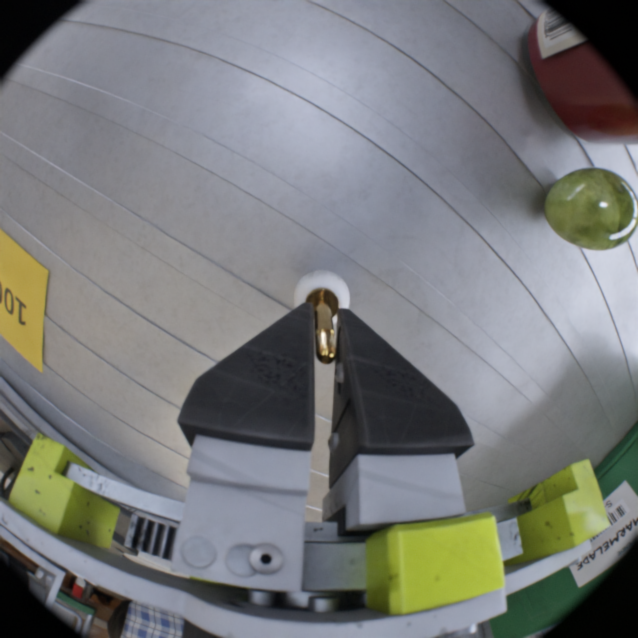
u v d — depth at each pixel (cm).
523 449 17.4
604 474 19.4
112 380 14.3
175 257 11.4
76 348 13.4
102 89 7.9
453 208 10.6
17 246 10.6
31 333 13.0
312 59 8.2
